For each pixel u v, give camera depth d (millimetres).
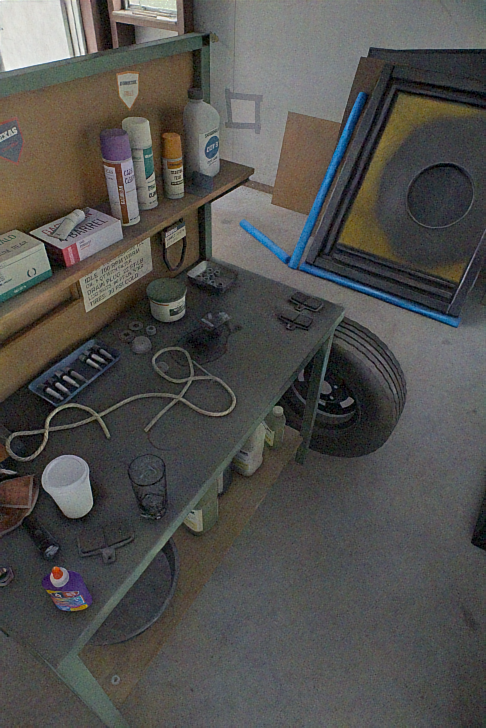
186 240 1578
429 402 2425
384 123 3053
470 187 2848
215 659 1547
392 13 2939
